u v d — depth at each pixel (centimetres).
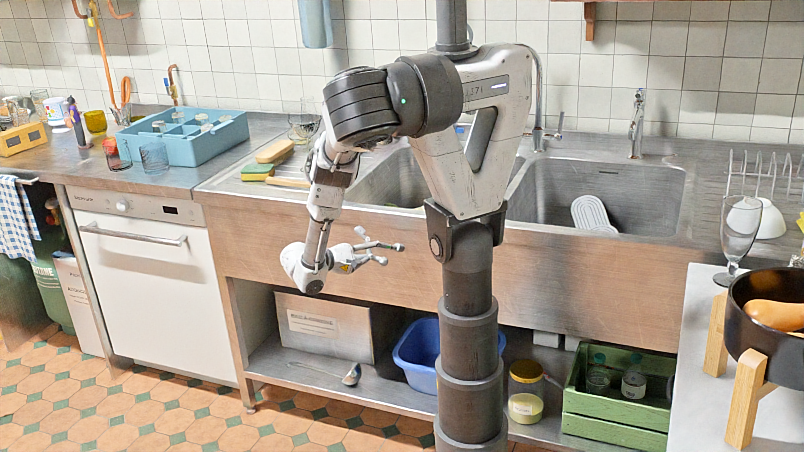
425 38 234.5
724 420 112.7
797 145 201.5
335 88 109.1
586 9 201.7
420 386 230.0
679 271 168.2
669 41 205.3
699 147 212.3
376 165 227.0
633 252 170.1
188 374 280.8
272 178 218.9
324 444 242.1
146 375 284.5
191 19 268.3
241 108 276.8
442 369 147.2
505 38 223.9
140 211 239.0
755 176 200.3
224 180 225.9
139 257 249.8
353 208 197.8
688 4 199.2
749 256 159.5
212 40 268.6
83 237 257.4
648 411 195.7
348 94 108.3
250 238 218.9
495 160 125.2
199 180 225.4
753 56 198.3
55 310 305.2
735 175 201.9
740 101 204.5
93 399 272.9
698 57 204.0
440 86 111.6
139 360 289.8
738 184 196.1
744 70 200.7
